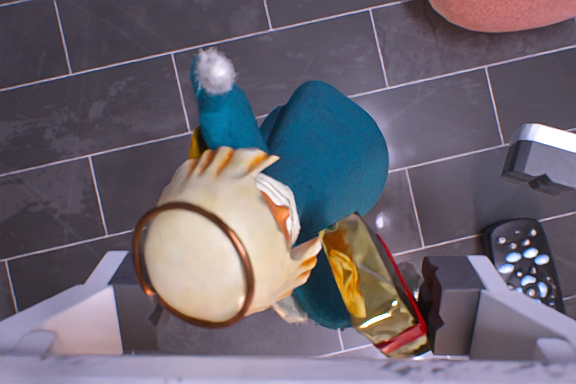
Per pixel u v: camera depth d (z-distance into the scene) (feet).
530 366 0.238
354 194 0.624
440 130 1.666
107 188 1.642
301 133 0.559
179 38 1.652
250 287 0.280
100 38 1.647
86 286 0.346
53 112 1.642
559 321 0.309
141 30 1.650
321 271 0.463
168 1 1.653
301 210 0.451
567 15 1.460
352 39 1.663
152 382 0.224
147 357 0.243
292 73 1.658
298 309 0.463
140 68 1.649
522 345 0.322
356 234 0.368
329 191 0.526
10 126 1.638
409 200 1.661
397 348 0.377
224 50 1.655
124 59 1.648
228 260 0.285
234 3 1.657
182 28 1.653
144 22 1.651
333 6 1.663
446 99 1.667
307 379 0.226
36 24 1.644
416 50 1.667
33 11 1.644
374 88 1.663
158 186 1.646
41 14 1.644
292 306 0.453
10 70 1.640
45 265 1.636
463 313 0.355
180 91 1.650
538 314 0.316
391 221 1.659
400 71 1.665
